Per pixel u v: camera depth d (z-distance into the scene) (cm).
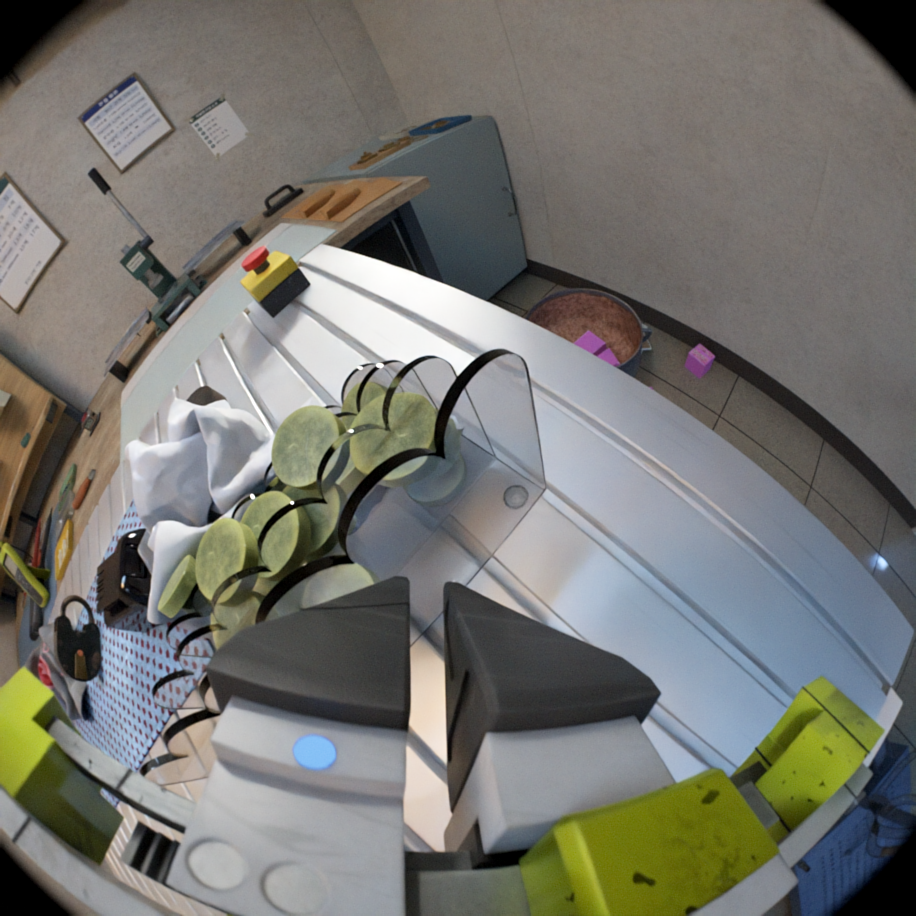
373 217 59.4
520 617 7.0
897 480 52.7
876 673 7.9
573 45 43.3
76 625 30.3
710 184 57.5
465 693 5.2
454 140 82.6
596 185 86.7
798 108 19.5
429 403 14.3
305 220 68.5
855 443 66.9
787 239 50.7
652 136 57.5
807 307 59.2
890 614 8.7
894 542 53.2
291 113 76.2
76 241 51.4
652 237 88.8
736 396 99.1
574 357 24.4
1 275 31.5
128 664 24.0
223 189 81.6
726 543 16.1
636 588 17.0
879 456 58.1
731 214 59.9
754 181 46.1
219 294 64.6
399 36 61.6
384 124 101.6
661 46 30.0
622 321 100.1
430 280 33.2
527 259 144.3
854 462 70.4
